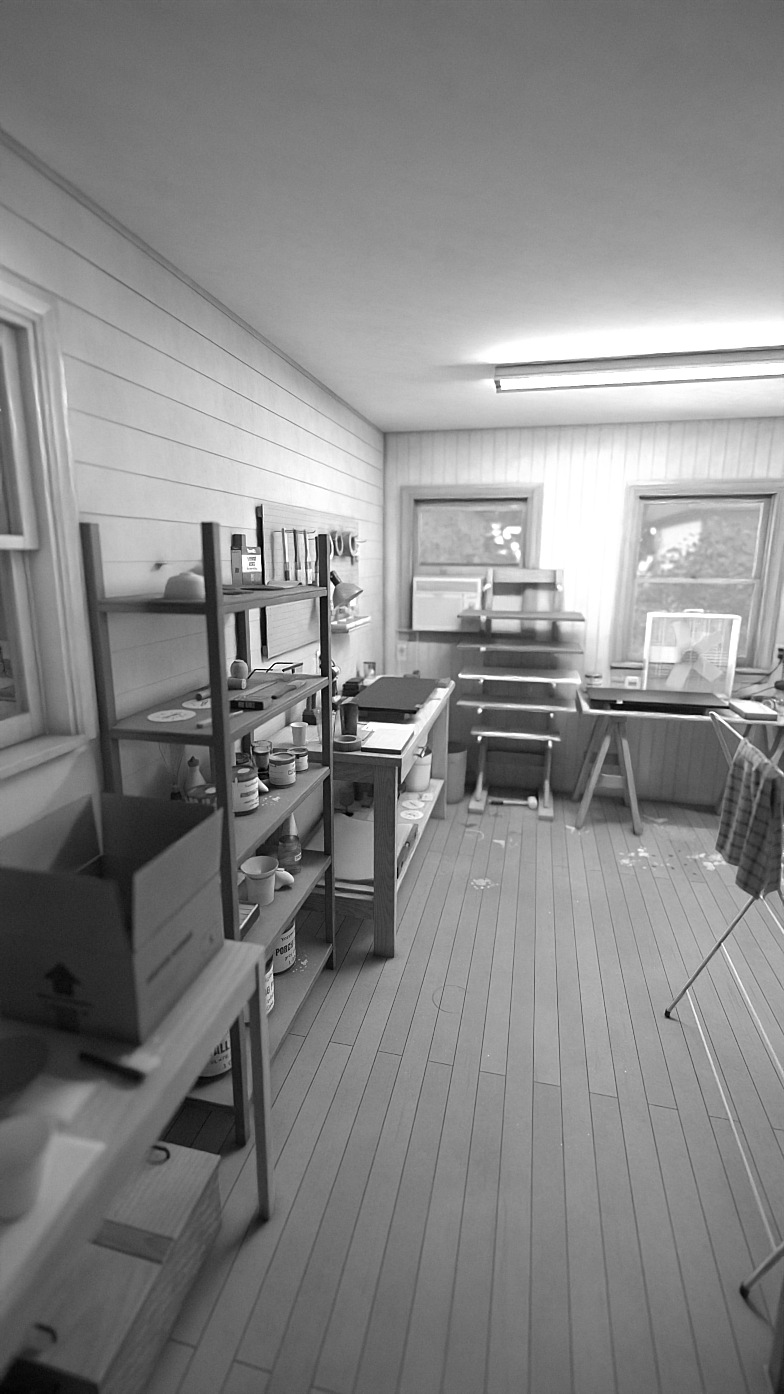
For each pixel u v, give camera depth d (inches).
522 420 147.07
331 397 121.73
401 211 58.15
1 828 50.56
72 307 55.07
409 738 98.96
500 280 72.55
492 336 91.02
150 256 65.20
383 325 86.94
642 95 43.40
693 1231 59.62
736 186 53.96
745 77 41.74
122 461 62.53
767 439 142.31
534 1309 53.37
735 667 154.26
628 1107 72.95
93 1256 49.84
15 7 36.76
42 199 51.19
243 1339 51.21
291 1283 55.15
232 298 78.13
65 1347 44.14
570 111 44.99
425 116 45.59
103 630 59.22
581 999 90.67
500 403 130.85
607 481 151.93
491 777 174.41
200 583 59.79
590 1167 65.77
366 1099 73.79
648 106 44.45
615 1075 77.44
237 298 78.12
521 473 156.18
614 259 67.27
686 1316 52.96
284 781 80.84
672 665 150.41
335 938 104.70
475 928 107.77
